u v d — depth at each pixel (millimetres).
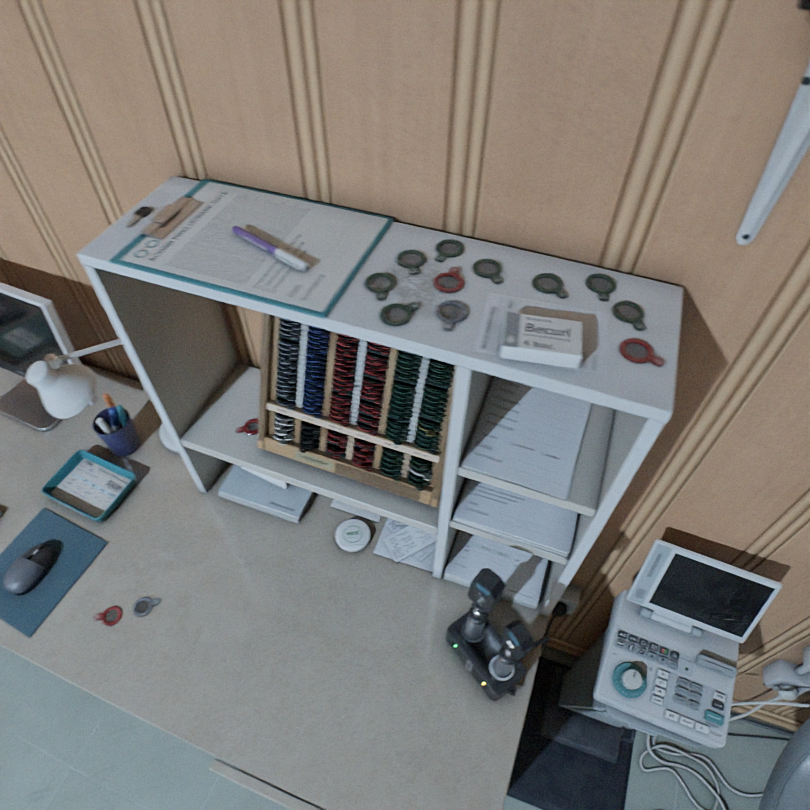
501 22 575
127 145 883
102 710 1620
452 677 996
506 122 650
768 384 779
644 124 600
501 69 609
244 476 1233
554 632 1693
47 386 963
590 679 1322
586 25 549
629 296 696
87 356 1468
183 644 1029
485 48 599
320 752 920
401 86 663
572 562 878
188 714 954
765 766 1526
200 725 943
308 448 990
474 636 978
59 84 839
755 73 525
